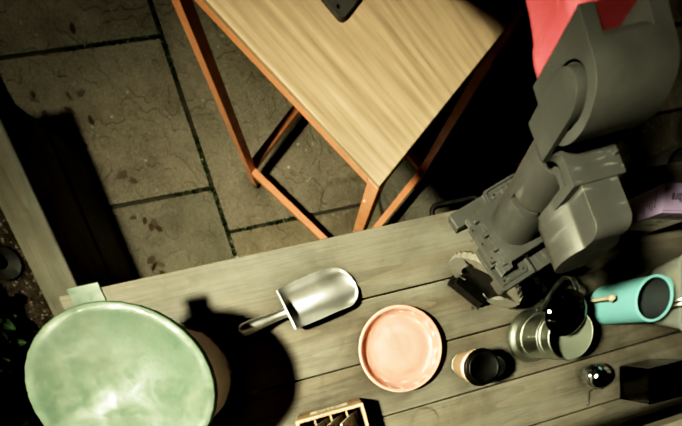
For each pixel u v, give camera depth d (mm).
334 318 645
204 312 602
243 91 1229
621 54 233
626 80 238
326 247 615
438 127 1371
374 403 696
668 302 639
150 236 1274
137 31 1140
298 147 1298
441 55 597
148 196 1246
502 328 711
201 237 1305
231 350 624
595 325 749
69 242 960
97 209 1151
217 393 469
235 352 626
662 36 236
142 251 1280
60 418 433
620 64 234
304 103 576
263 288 611
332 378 669
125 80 1163
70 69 1131
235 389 640
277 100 1253
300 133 1289
